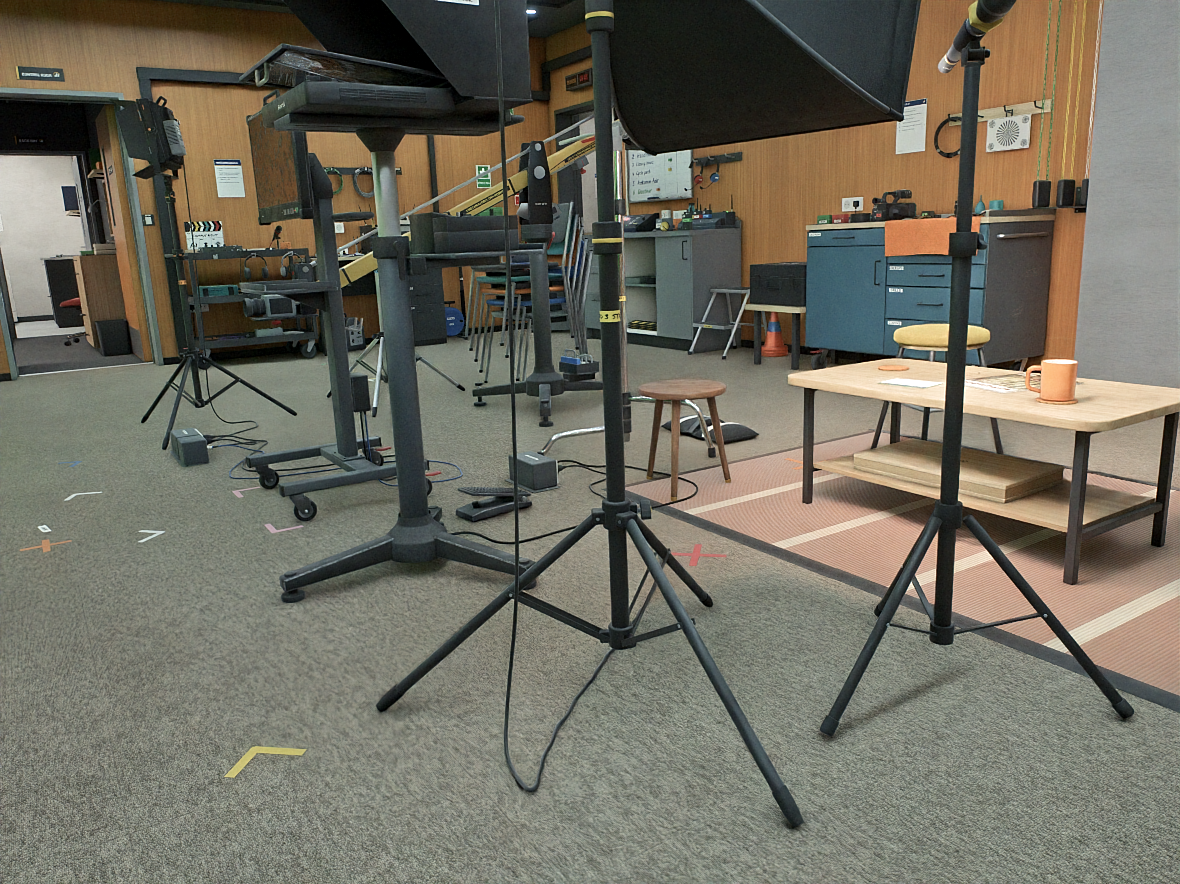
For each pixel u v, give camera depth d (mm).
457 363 6573
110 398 5609
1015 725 1567
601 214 1499
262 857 1306
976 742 1521
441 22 1987
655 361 6254
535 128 8626
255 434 4324
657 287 6827
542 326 4517
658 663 1847
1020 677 1731
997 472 2468
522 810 1389
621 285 3570
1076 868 1217
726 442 3723
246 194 7312
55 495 3357
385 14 2370
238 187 7265
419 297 7695
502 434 4097
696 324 6446
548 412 4208
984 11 1374
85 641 2067
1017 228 4476
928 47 5116
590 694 1733
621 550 1630
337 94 1922
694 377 5491
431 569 2434
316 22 2280
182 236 7106
